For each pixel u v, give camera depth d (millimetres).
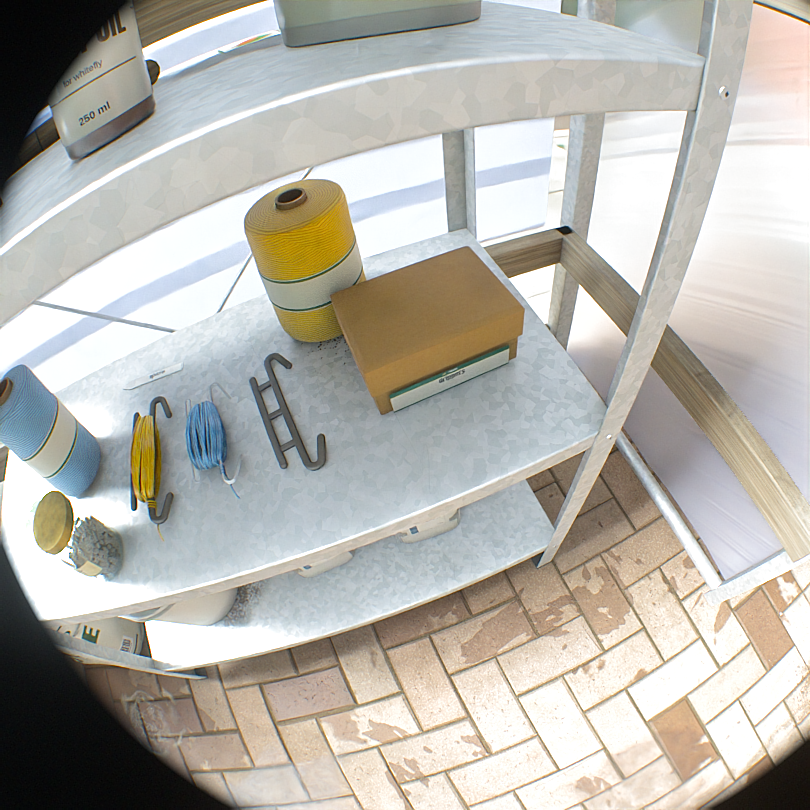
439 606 903
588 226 949
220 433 453
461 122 162
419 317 461
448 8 203
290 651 819
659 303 325
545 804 579
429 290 487
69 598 316
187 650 642
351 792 596
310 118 135
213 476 443
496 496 888
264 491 434
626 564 946
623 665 789
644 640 821
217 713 681
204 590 369
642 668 778
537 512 862
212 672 752
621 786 589
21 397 298
